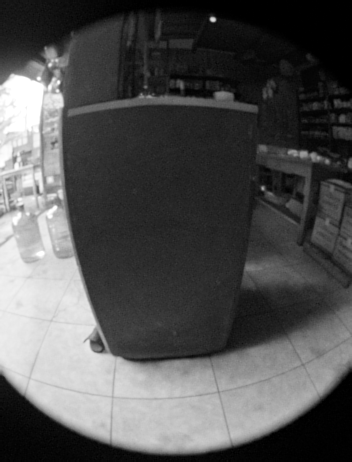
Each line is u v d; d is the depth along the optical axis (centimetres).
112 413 46.3
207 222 49.4
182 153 42.7
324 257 125.3
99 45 29.3
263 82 288.4
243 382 59.3
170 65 253.1
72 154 40.0
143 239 49.6
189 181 45.2
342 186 108.7
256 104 298.8
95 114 37.1
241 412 46.0
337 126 228.7
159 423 44.2
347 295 93.2
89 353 72.6
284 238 180.4
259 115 314.4
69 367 63.0
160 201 46.4
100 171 42.4
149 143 41.2
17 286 109.0
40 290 109.5
